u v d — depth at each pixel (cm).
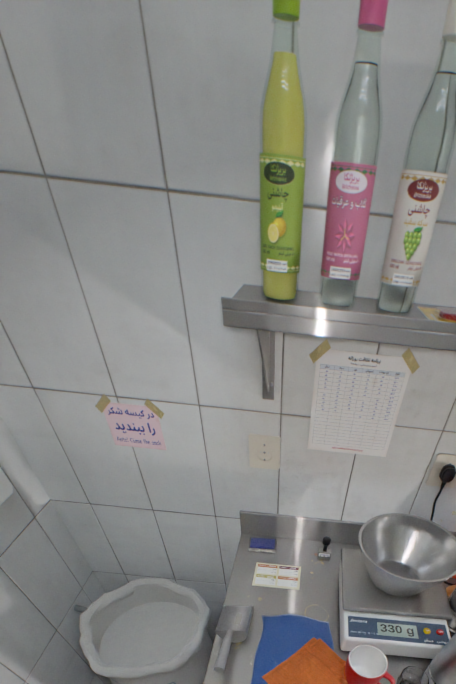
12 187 54.1
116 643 110.1
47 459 91.8
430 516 98.3
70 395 78.5
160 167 51.6
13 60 45.3
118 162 51.5
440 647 77.1
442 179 43.7
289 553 103.0
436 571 82.3
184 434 84.0
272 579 95.5
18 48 44.6
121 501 101.2
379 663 74.5
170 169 51.7
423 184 43.6
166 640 112.1
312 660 78.2
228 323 50.6
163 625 115.7
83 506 103.7
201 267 60.0
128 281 62.1
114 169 52.0
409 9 41.0
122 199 54.4
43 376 75.6
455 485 89.7
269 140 42.2
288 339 67.4
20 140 50.4
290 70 38.8
